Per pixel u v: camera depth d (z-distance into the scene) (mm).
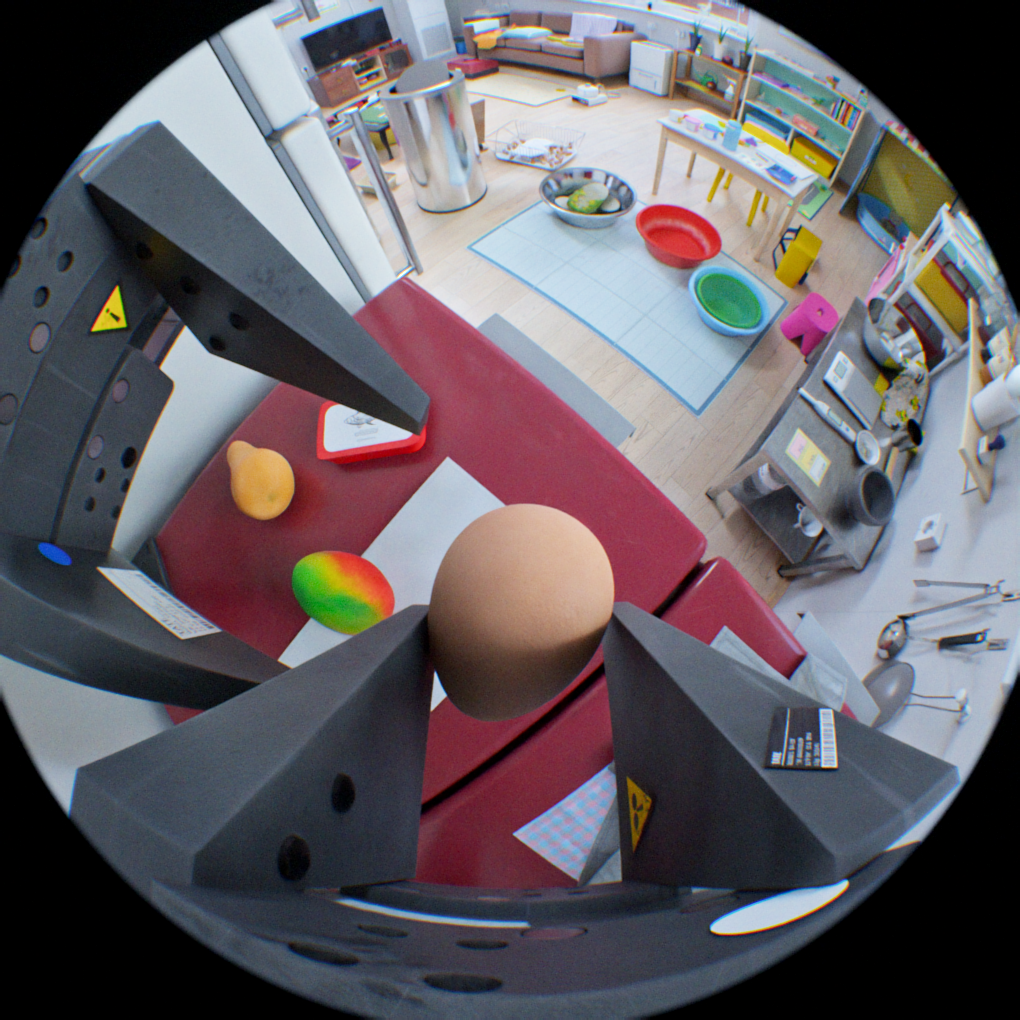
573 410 379
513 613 77
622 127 1886
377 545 362
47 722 179
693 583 333
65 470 53
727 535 1260
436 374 399
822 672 288
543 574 79
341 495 380
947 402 679
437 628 86
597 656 324
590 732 307
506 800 297
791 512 1152
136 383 69
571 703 324
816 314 1241
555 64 2016
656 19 1355
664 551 336
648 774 56
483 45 2071
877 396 817
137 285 57
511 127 1962
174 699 52
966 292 516
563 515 93
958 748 171
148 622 58
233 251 53
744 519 1265
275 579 368
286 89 203
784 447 852
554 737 309
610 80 2166
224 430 507
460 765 310
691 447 1344
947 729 216
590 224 1562
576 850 275
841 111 990
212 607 369
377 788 52
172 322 82
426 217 1760
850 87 787
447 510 363
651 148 1797
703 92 1731
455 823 295
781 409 1236
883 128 764
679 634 73
